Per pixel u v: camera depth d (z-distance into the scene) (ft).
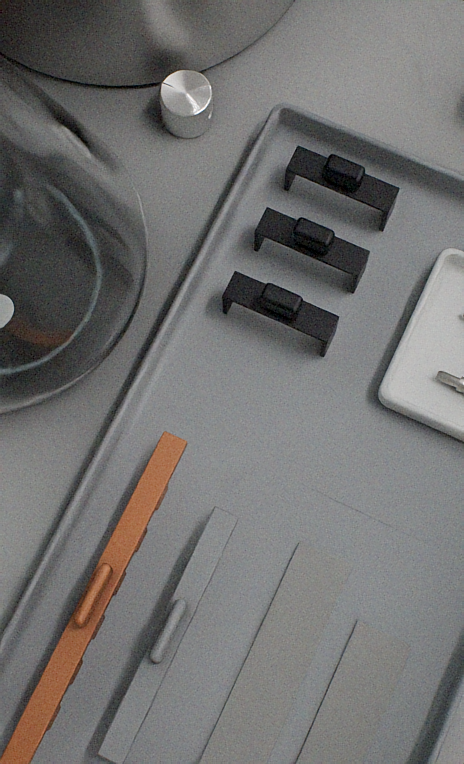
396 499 1.552
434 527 1.541
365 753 1.458
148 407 1.589
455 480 1.558
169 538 1.539
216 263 1.646
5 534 1.552
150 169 1.698
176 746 1.467
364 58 1.746
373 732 1.465
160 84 1.736
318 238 1.546
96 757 1.464
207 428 1.580
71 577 1.526
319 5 1.771
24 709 1.481
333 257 1.575
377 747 1.465
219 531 1.489
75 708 1.481
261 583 1.522
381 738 1.468
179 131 1.693
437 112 1.720
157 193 1.687
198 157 1.703
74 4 1.536
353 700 1.476
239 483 1.559
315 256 1.576
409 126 1.714
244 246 1.653
